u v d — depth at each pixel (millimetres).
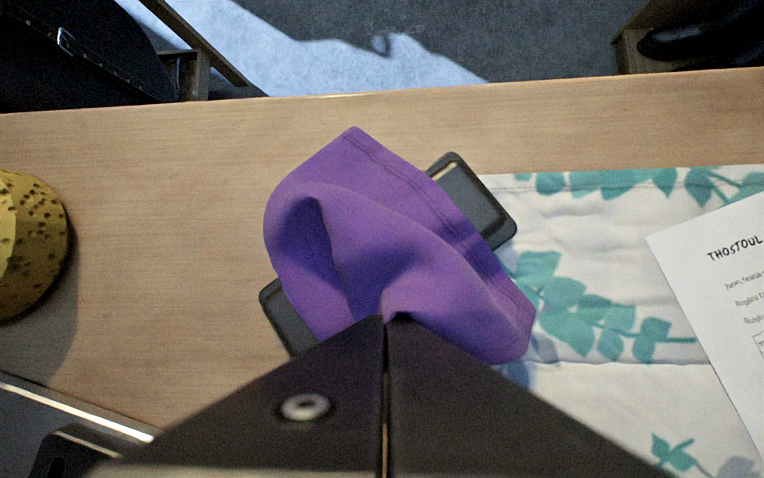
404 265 111
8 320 183
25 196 165
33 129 199
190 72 1005
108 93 609
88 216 188
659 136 165
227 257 177
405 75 1146
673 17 980
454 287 103
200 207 182
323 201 111
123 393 172
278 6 1229
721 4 933
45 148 196
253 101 188
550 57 1108
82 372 176
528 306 145
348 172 160
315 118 183
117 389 173
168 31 1258
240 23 1234
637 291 155
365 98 182
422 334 81
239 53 1217
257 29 1224
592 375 152
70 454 149
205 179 184
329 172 161
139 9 1283
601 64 1089
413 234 108
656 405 148
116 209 187
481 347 109
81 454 149
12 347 181
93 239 185
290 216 124
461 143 174
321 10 1210
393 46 1165
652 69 1002
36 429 162
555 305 157
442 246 108
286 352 166
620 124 168
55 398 167
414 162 175
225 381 168
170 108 192
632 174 162
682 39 931
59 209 179
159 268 180
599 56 1093
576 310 156
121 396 172
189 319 174
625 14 1105
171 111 192
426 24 1165
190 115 190
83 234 186
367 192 152
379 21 1183
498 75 1116
